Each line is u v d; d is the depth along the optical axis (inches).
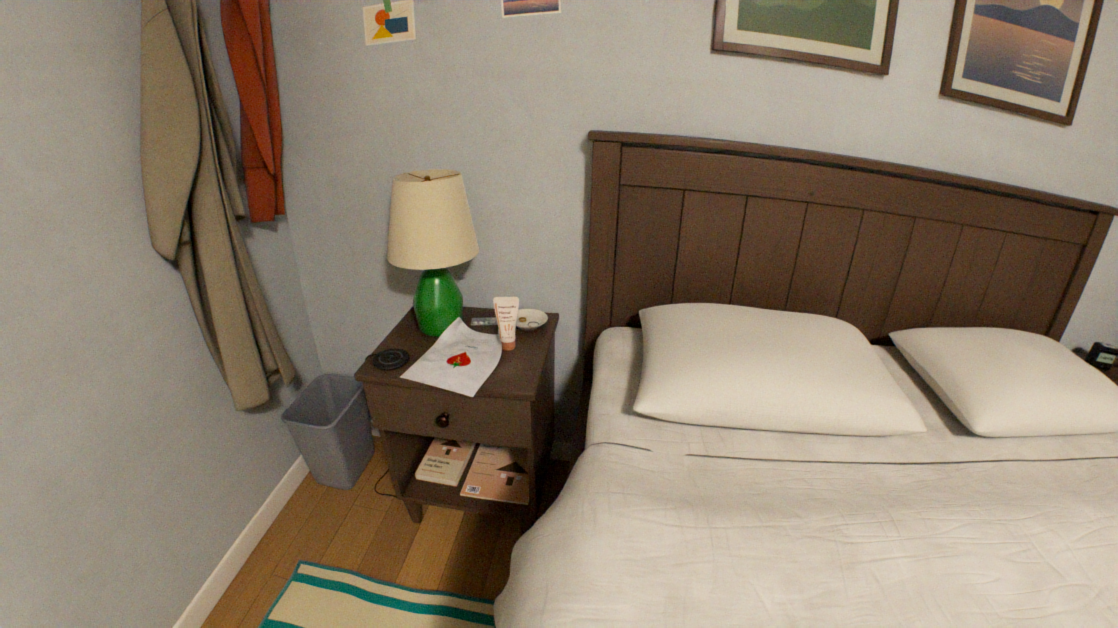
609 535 24.55
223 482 44.43
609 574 22.38
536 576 23.79
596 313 52.53
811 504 27.39
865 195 43.12
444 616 43.91
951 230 43.49
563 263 53.01
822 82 40.82
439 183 41.49
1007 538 22.56
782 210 45.40
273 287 52.62
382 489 59.46
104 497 29.68
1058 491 26.70
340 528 53.02
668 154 44.08
